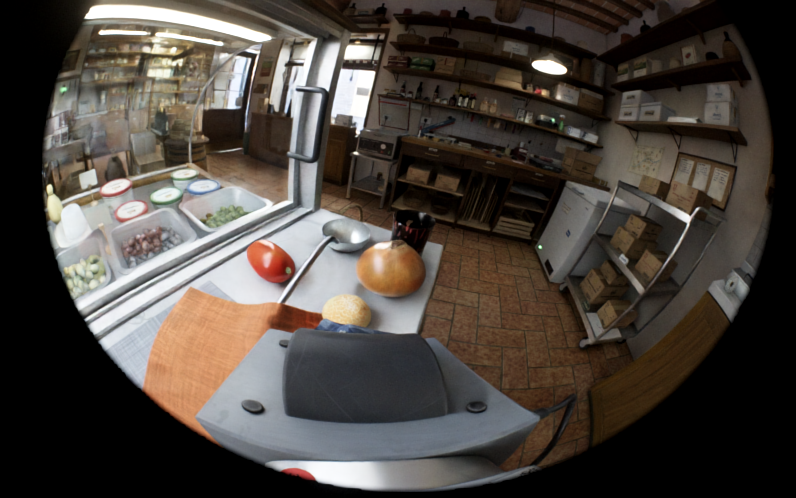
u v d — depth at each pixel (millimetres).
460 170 2584
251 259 207
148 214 213
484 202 2343
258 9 178
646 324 495
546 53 1931
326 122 375
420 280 228
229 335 112
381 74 2675
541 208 2025
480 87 2422
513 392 482
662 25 543
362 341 51
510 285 1382
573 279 1249
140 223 190
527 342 823
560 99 1975
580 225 1295
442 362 61
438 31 2359
